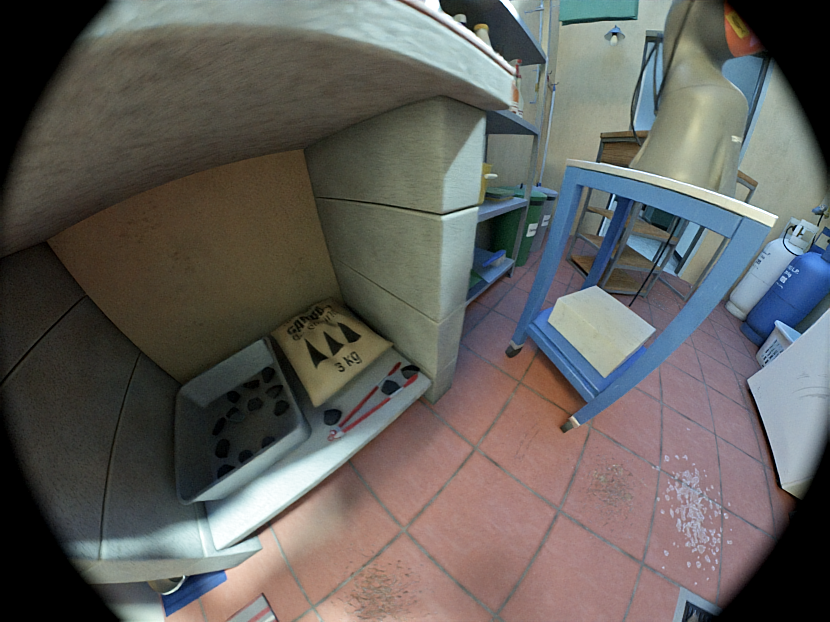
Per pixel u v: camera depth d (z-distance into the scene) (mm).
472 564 283
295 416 438
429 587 249
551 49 966
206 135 133
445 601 223
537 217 1125
